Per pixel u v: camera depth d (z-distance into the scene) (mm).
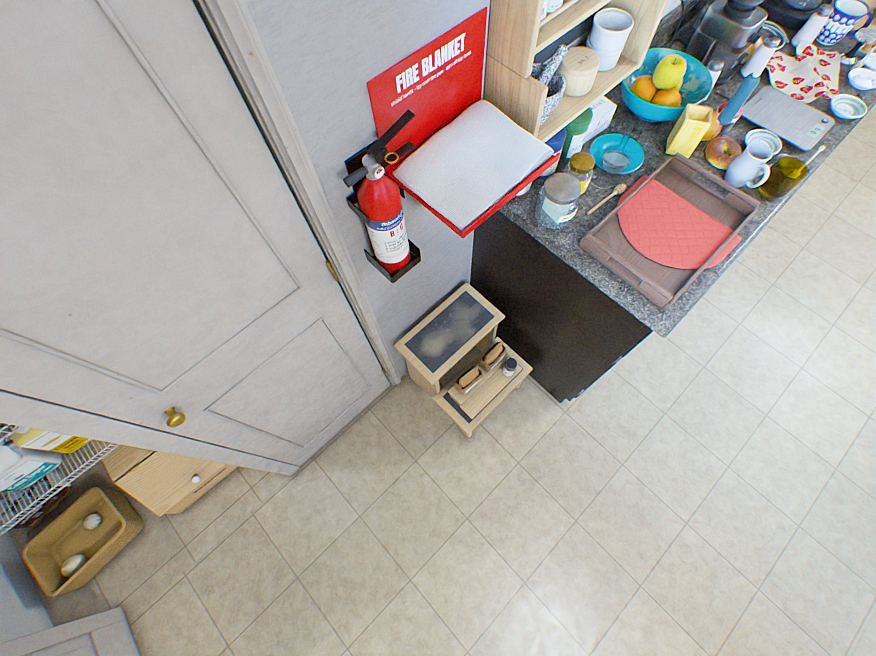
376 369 1591
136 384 751
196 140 540
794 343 1915
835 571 1555
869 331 1932
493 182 819
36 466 1253
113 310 624
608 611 1515
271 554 1606
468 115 847
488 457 1736
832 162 2339
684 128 1098
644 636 1484
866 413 1783
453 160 825
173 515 1667
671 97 1153
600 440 1756
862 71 1288
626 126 1228
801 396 1817
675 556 1581
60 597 1562
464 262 1490
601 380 1860
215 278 722
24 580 1564
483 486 1691
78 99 432
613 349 1206
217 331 816
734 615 1505
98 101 445
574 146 1128
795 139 1172
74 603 1554
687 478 1691
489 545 1606
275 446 1399
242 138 586
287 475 1720
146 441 888
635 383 1852
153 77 461
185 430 965
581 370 1451
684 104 1214
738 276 2059
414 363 1435
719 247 1017
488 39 798
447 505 1665
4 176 432
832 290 2020
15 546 1633
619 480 1692
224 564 1595
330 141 697
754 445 1738
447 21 703
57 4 378
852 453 1720
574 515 1643
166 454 1510
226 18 464
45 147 439
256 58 510
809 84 1262
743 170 1075
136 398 782
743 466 1706
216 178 598
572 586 1548
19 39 376
